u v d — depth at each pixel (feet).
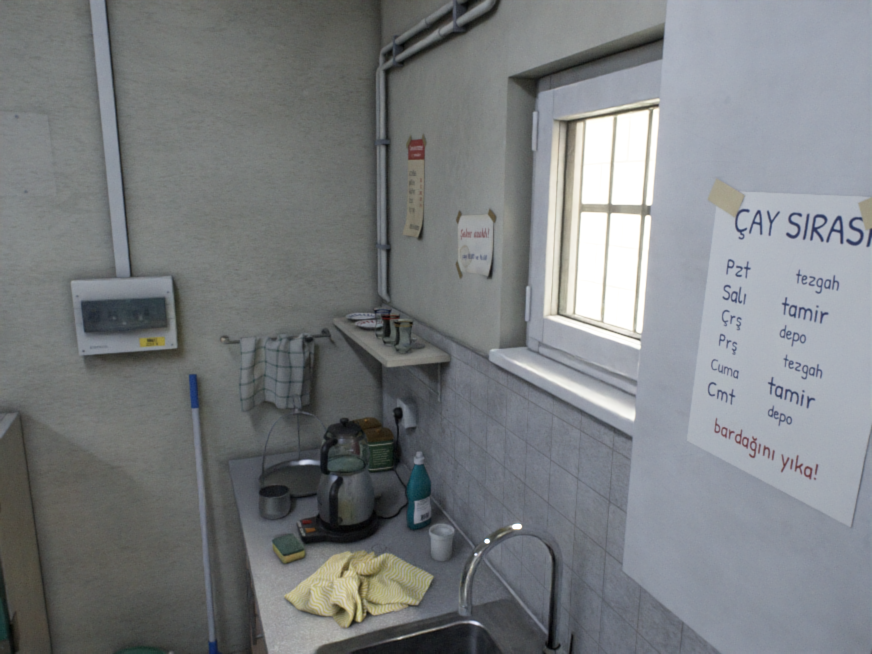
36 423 6.786
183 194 6.868
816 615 1.466
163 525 7.498
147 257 6.861
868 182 1.286
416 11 6.225
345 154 7.416
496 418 5.153
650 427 1.949
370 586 5.135
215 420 7.477
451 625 4.716
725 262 1.635
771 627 1.585
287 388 7.368
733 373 1.636
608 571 3.881
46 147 6.327
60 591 7.219
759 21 1.494
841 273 1.350
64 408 6.857
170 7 6.478
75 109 6.352
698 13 1.661
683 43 1.716
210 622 7.461
